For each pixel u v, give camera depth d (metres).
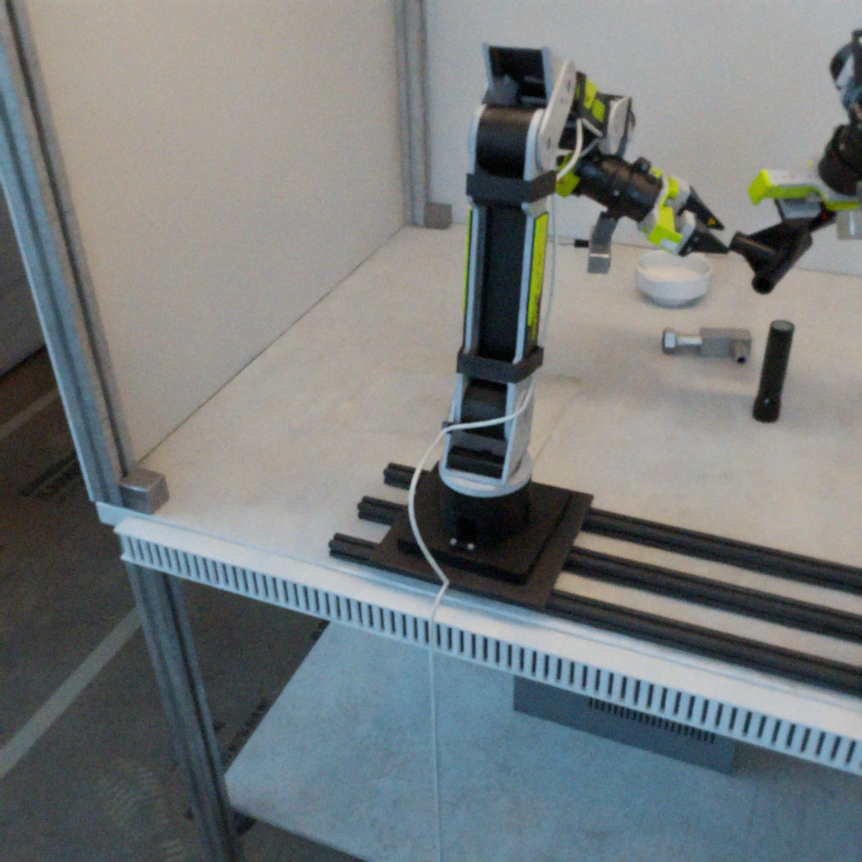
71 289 0.979
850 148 0.981
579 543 1.054
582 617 0.950
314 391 1.330
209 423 1.272
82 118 1.002
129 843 1.715
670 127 1.567
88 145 1.018
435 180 1.780
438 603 0.938
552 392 1.308
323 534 1.079
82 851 1.705
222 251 1.282
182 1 1.110
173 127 1.140
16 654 2.098
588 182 1.116
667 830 1.447
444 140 1.732
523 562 0.970
